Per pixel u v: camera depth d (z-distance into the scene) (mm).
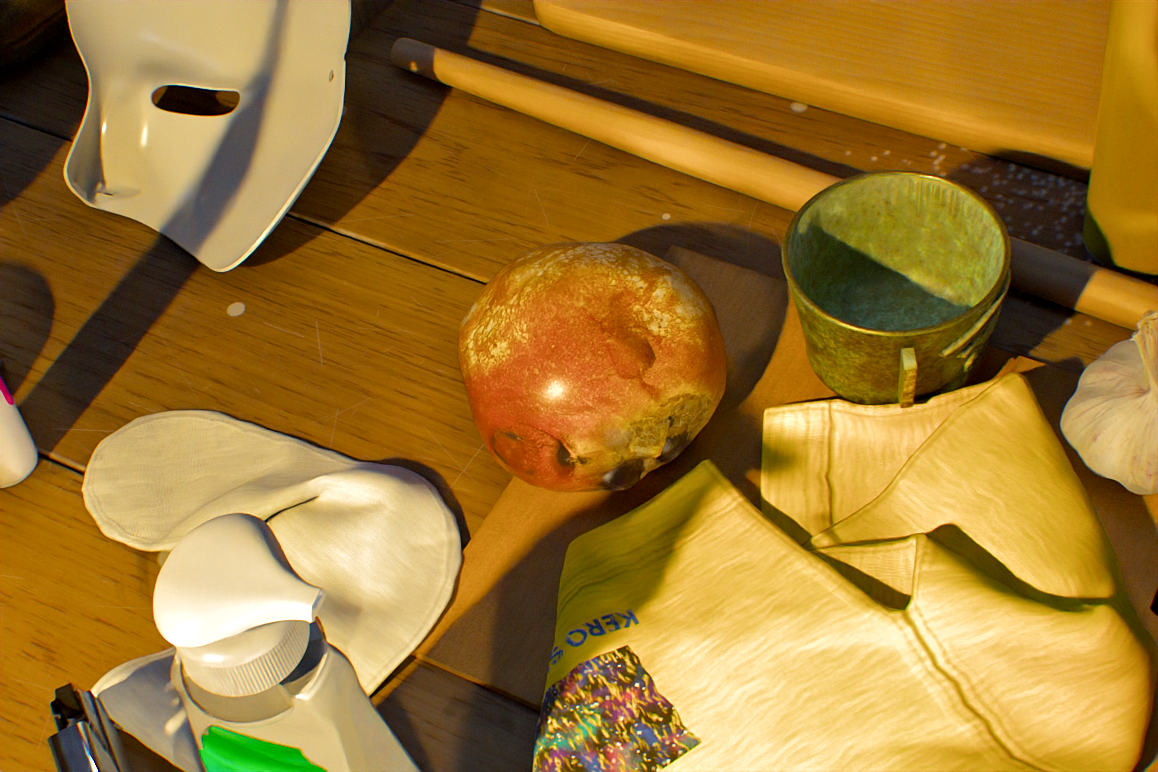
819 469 688
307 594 481
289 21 827
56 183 849
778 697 613
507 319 683
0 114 886
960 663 607
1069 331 726
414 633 666
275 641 496
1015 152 780
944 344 654
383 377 753
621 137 806
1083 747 594
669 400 678
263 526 497
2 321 798
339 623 671
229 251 792
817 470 688
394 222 808
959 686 605
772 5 842
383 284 785
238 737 535
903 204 700
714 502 680
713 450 705
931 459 668
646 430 674
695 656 632
